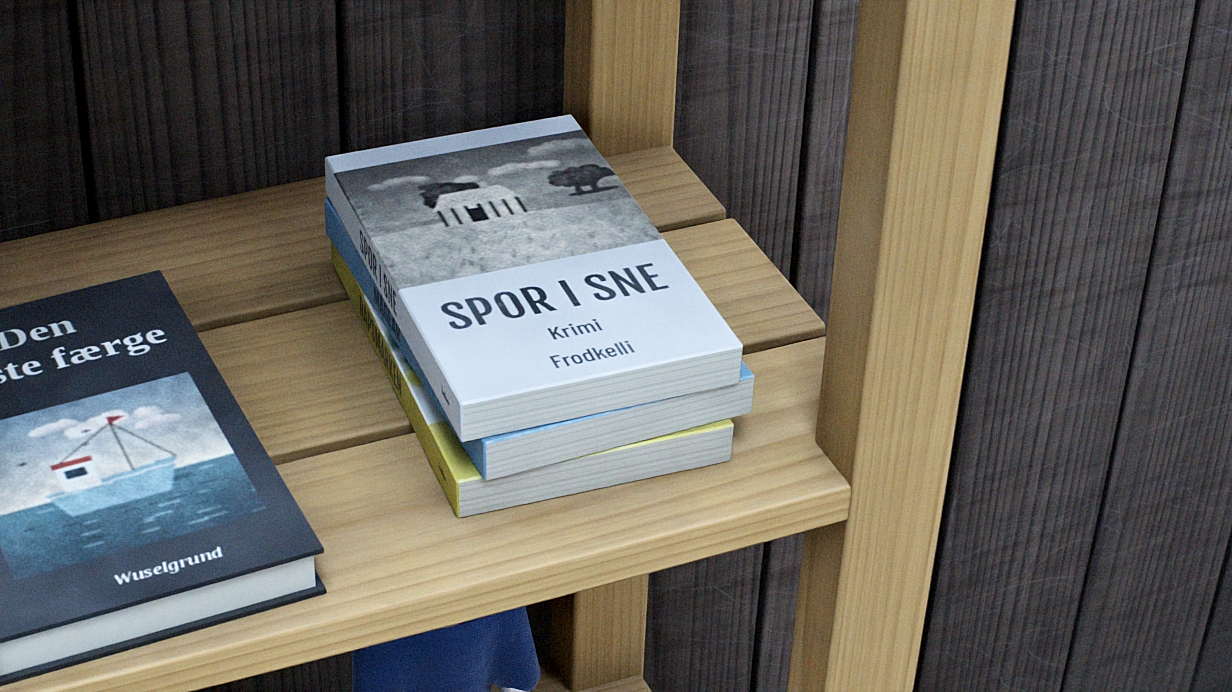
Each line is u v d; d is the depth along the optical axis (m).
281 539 0.806
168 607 0.790
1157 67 1.252
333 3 1.023
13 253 0.985
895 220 0.804
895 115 0.779
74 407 0.863
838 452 0.879
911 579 0.918
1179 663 1.592
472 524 0.850
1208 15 1.248
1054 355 1.350
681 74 1.123
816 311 1.250
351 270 0.946
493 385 0.829
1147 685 1.591
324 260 0.987
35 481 0.827
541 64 1.088
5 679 0.770
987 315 1.307
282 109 1.043
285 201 1.025
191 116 1.025
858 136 0.807
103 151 1.017
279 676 1.243
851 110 0.807
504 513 0.855
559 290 0.879
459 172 0.946
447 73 1.070
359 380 0.919
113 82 0.999
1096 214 1.298
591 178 0.945
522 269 0.890
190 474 0.833
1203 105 1.286
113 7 0.978
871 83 0.789
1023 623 1.486
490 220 0.917
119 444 0.846
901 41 0.763
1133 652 1.560
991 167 0.809
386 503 0.858
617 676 1.269
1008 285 1.301
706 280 0.984
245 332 0.943
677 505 0.862
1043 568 1.461
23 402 0.865
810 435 0.899
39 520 0.809
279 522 0.814
